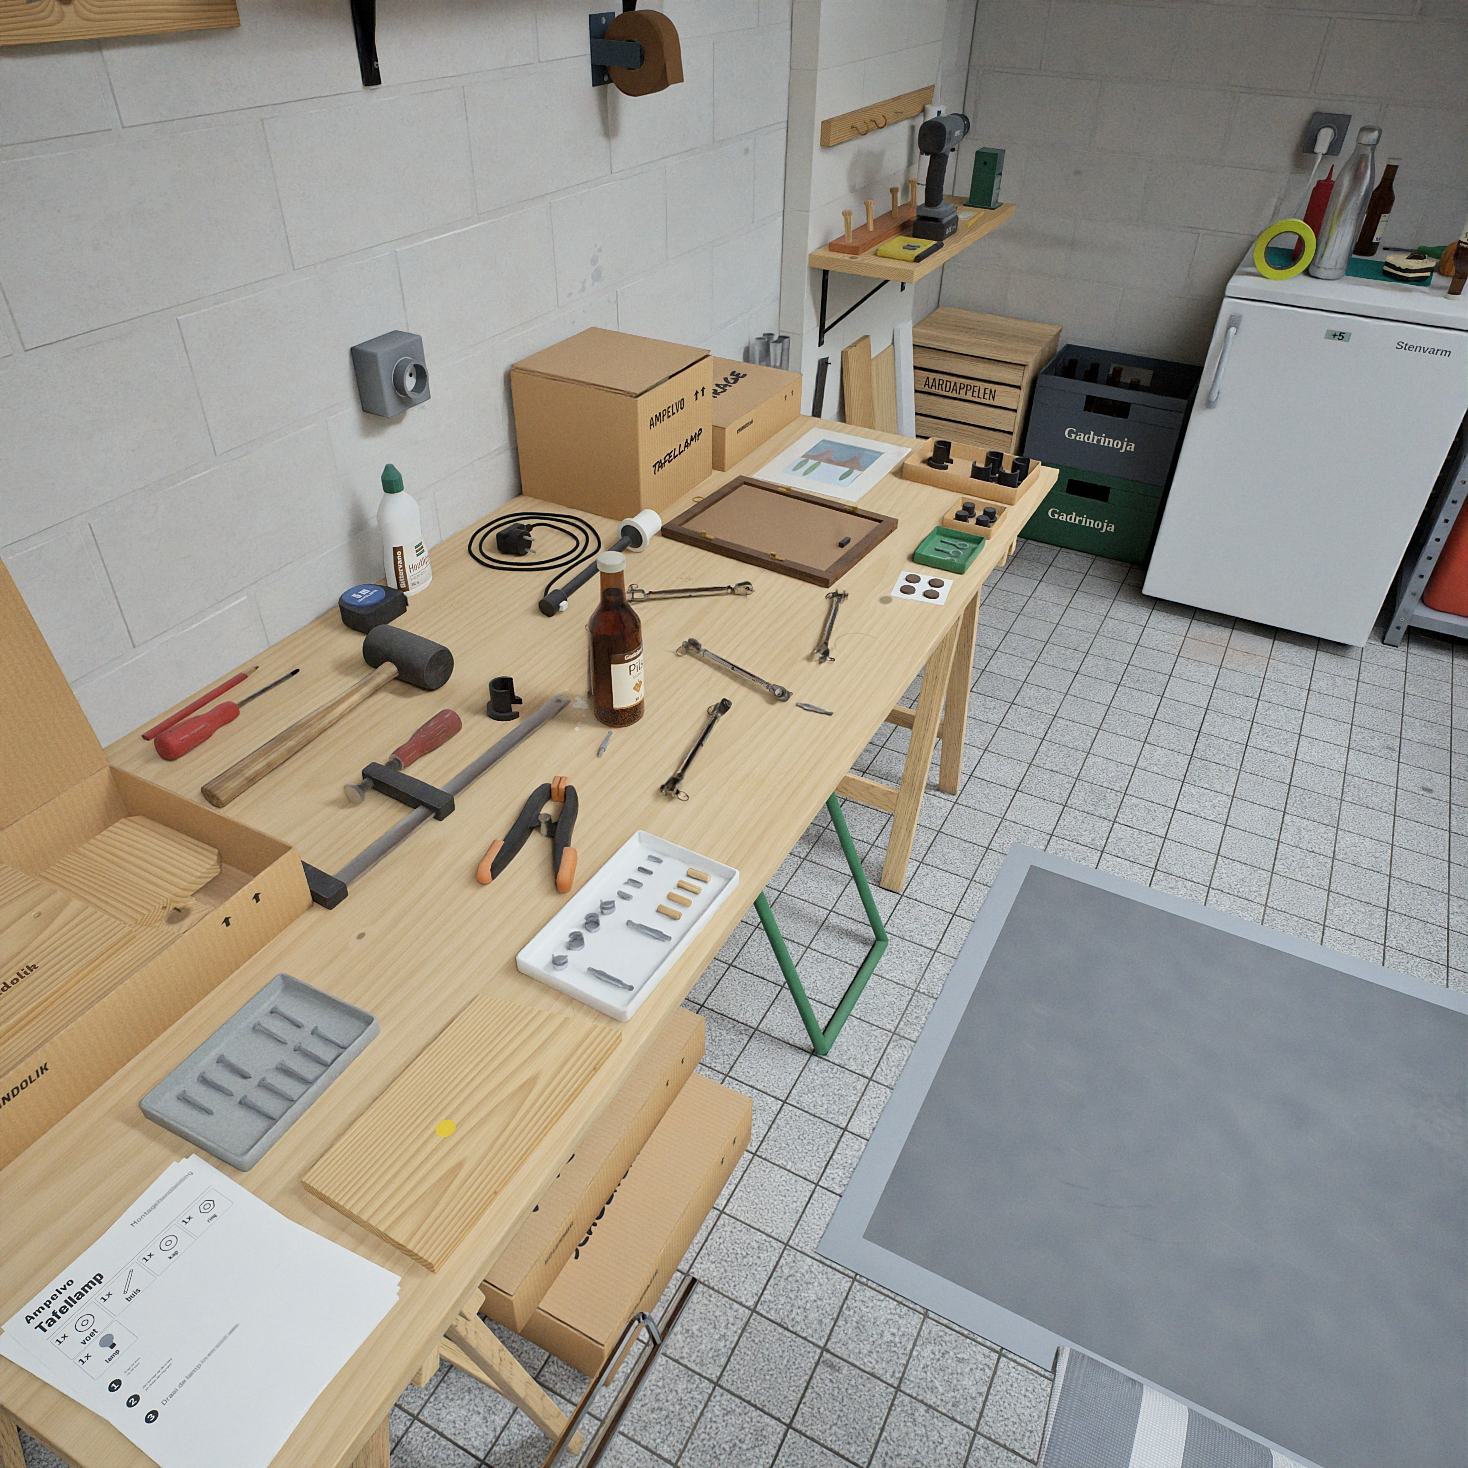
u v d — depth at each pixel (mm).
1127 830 2304
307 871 1069
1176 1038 1880
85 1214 813
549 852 1127
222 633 1352
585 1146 1474
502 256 1599
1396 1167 1700
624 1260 1444
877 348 2896
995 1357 1466
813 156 2246
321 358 1363
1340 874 2216
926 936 2053
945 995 1939
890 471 1898
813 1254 1569
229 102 1159
